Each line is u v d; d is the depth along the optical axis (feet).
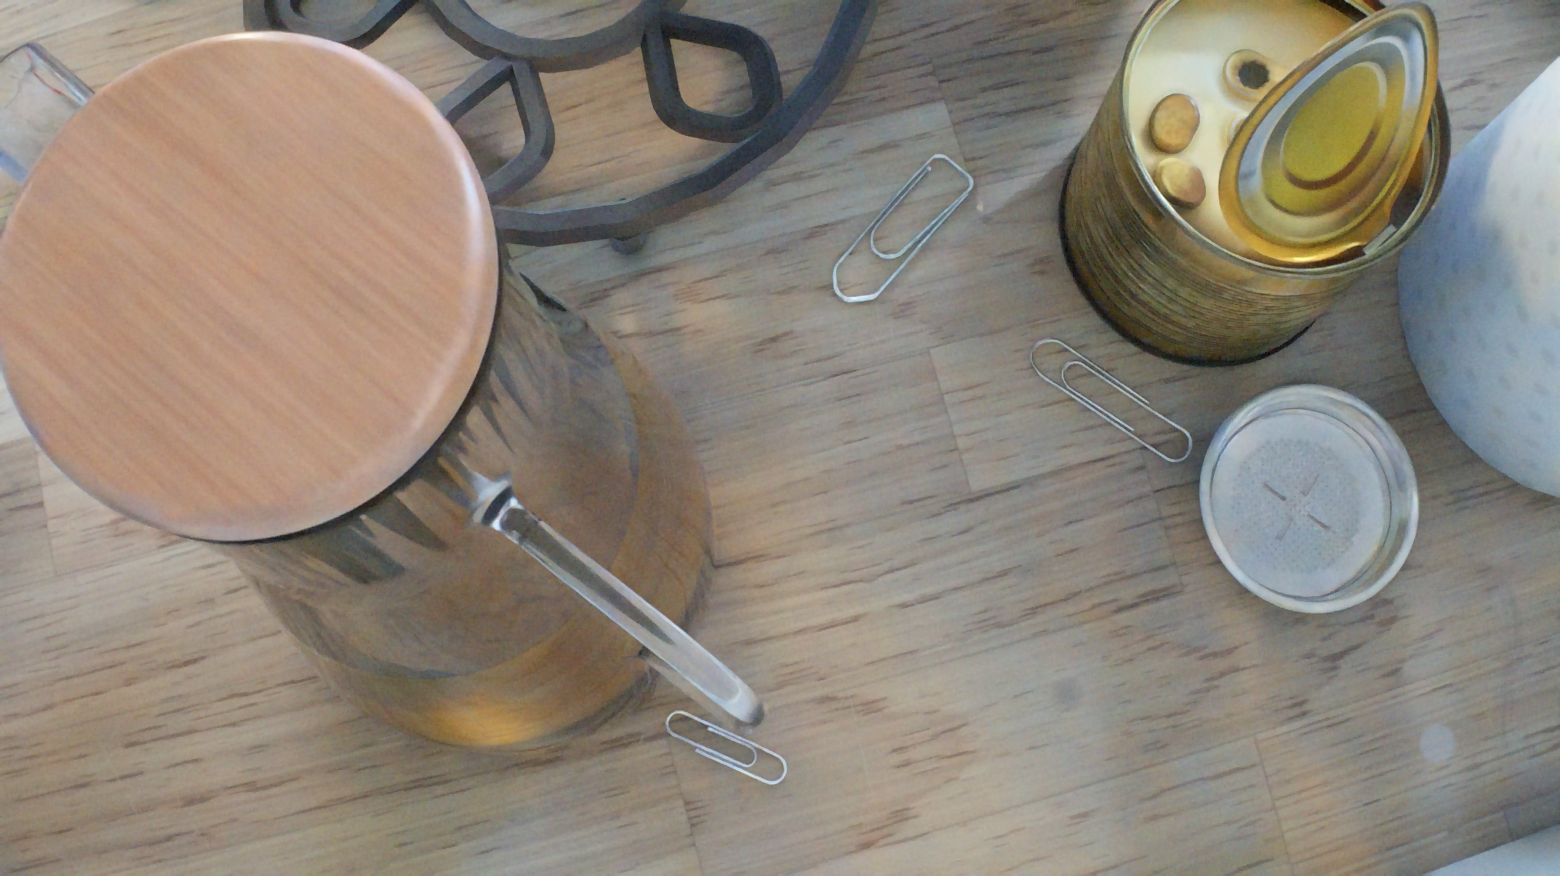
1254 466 1.351
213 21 1.433
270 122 0.613
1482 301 1.217
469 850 1.277
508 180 1.330
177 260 0.600
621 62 1.427
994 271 1.389
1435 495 1.351
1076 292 1.386
